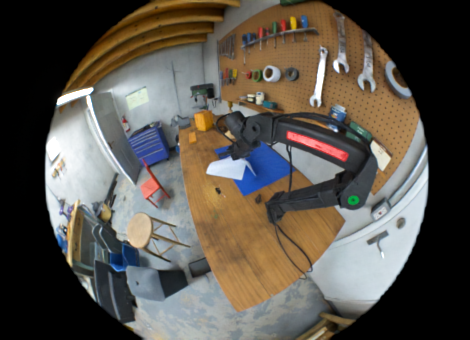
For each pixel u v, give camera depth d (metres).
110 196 1.343
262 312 0.431
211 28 0.547
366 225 0.227
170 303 0.419
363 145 0.099
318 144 0.150
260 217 0.433
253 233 0.385
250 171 0.626
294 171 0.623
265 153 0.749
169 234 1.094
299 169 0.637
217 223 0.417
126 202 1.337
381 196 0.162
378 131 0.134
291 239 0.352
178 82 1.493
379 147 0.127
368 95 0.111
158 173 1.879
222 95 1.220
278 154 0.745
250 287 0.231
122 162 1.322
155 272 0.400
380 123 0.113
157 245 0.956
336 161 0.135
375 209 0.175
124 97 1.026
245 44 0.420
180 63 1.212
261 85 0.597
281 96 0.509
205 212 0.452
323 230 0.352
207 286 0.690
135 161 1.856
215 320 0.348
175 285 0.486
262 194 0.516
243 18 0.245
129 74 0.772
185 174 0.617
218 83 1.184
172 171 1.913
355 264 0.221
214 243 0.357
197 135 0.982
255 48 0.421
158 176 1.820
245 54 0.528
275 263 0.291
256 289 0.223
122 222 1.050
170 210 1.345
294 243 0.333
